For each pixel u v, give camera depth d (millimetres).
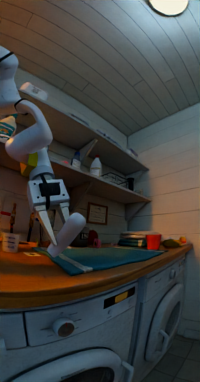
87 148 1030
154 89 1076
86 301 253
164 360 396
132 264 387
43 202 298
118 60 829
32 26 458
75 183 937
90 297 264
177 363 335
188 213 1007
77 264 339
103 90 1153
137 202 1377
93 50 744
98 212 1184
